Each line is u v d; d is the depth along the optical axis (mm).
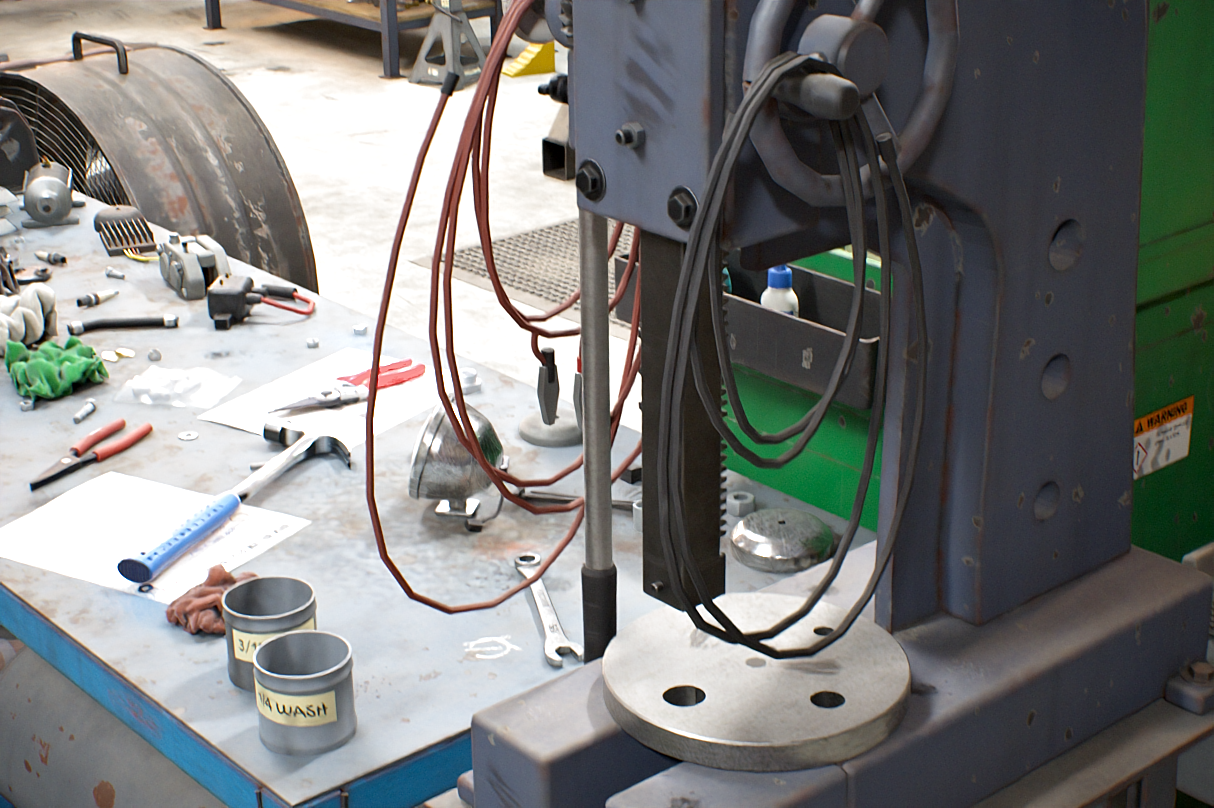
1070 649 1608
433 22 7956
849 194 1243
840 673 1525
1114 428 1692
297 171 6824
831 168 1369
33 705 2304
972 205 1484
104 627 1906
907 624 1643
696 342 1182
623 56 1302
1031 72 1485
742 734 1445
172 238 2836
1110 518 1726
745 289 2185
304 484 2210
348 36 8939
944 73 1304
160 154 3858
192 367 2554
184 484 2214
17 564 2035
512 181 6668
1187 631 1715
